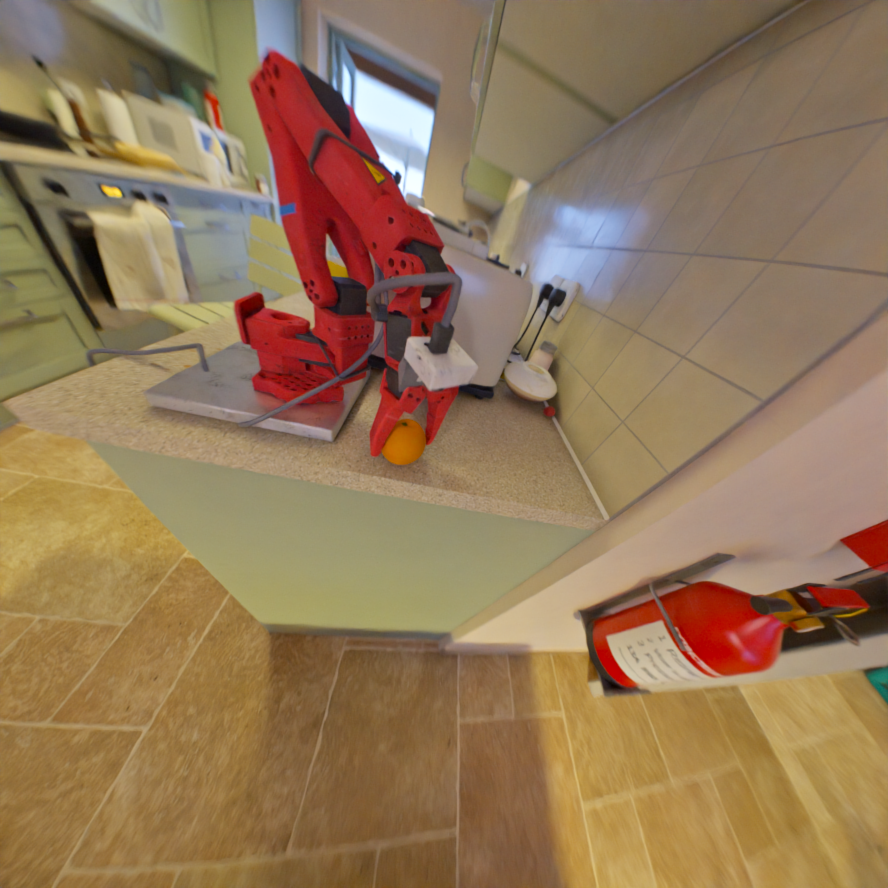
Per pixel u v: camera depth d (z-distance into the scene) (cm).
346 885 48.9
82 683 56.2
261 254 126.7
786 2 21.0
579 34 35.3
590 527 33.0
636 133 43.2
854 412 16.6
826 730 108.2
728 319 23.2
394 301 17.0
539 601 46.7
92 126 119.0
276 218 194.5
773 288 20.2
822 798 86.4
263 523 30.4
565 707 85.4
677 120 34.2
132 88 128.9
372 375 38.6
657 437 27.8
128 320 113.6
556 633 71.0
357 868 50.9
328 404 27.6
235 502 27.2
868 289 14.9
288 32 155.2
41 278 85.9
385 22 163.9
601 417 37.1
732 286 23.4
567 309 54.3
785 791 85.1
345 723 66.7
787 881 66.6
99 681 57.4
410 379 18.8
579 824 65.6
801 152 19.5
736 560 35.9
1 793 42.8
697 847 68.1
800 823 78.7
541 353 52.6
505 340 37.8
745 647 27.4
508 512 29.8
